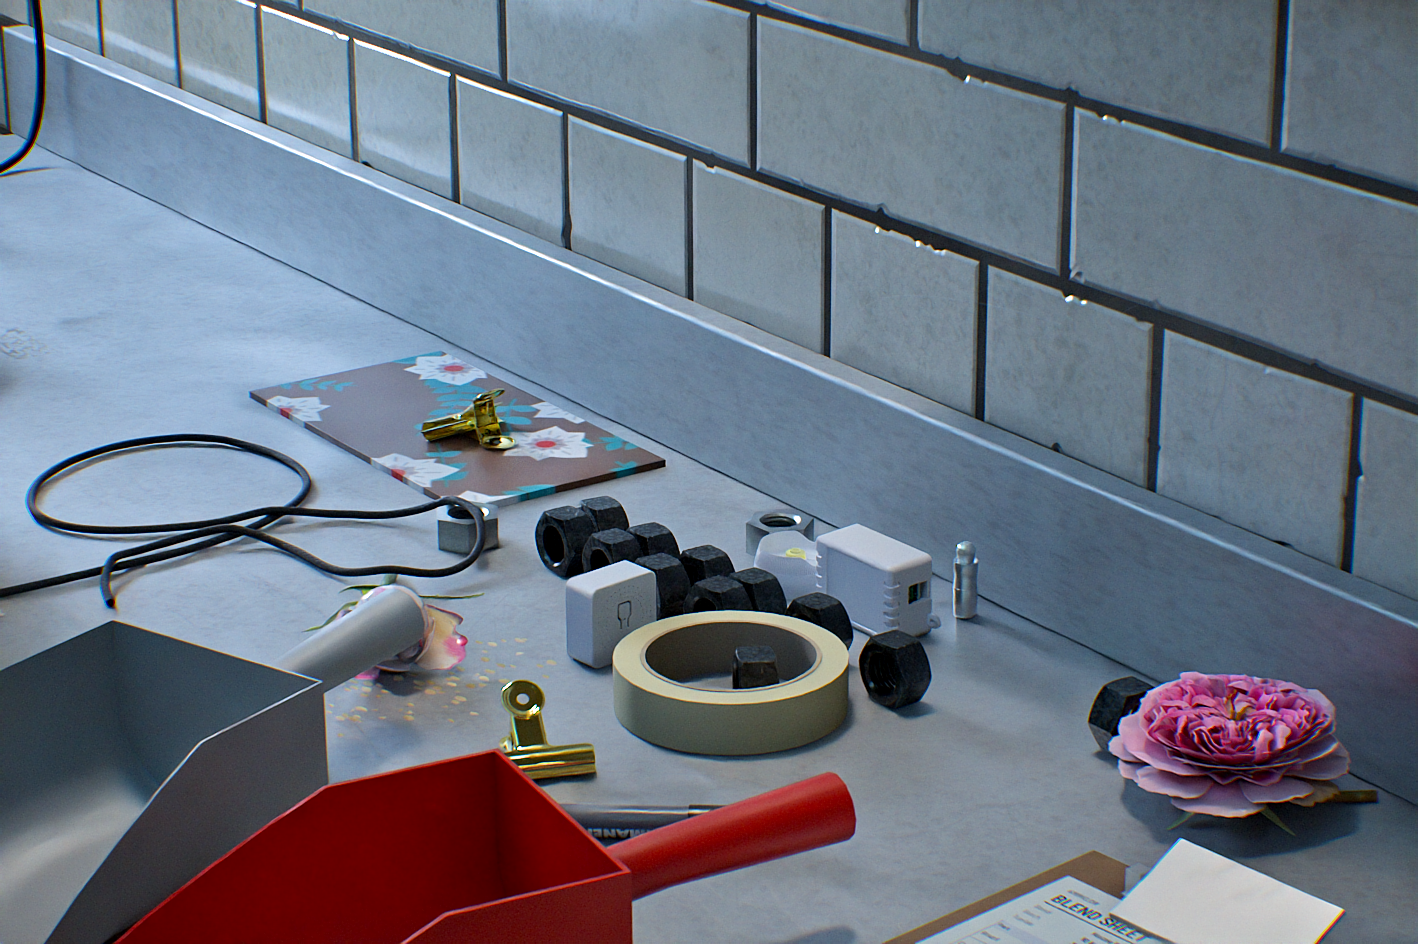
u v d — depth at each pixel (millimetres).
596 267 1811
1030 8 1494
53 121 2359
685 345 1733
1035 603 1531
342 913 1215
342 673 1373
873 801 1357
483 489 1698
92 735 1353
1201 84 1411
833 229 1654
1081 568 1497
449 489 1698
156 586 1584
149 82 2235
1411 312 1336
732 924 1256
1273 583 1393
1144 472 1494
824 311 1674
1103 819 1340
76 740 1346
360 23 2016
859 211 1632
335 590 1578
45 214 2218
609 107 1803
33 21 2428
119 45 2312
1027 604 1536
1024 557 1530
